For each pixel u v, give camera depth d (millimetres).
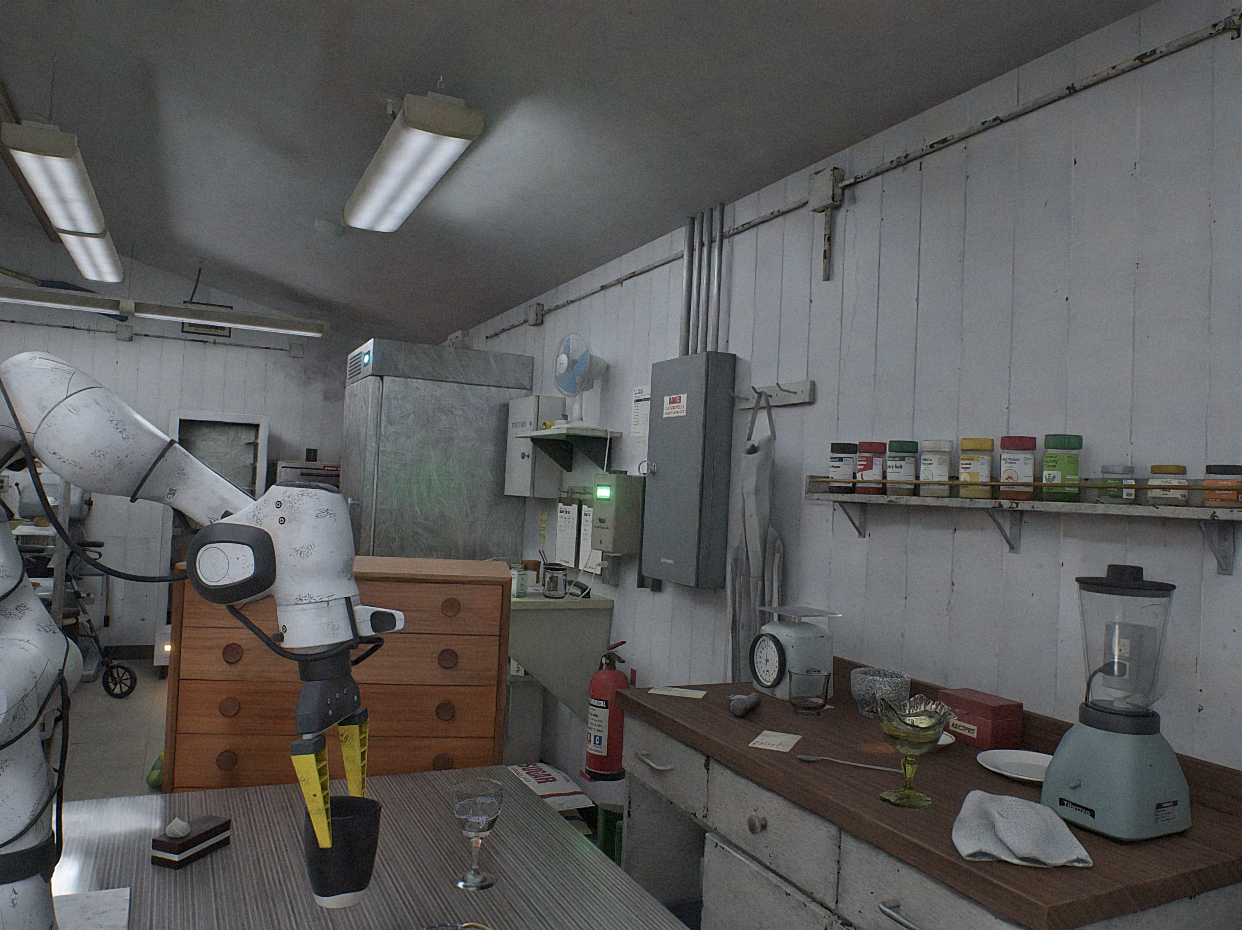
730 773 1714
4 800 1053
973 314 1998
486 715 2247
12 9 2896
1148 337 1622
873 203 2318
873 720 1954
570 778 3641
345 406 4780
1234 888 1241
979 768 1626
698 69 2252
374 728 2203
